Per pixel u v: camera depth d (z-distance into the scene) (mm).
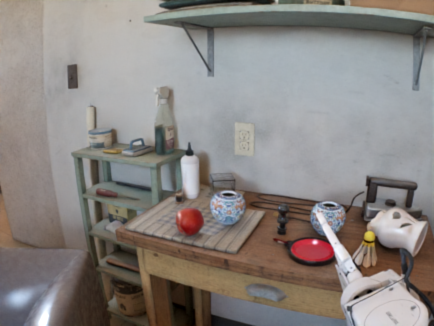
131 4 1245
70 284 728
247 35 1104
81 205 1378
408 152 992
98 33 1349
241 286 849
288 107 1121
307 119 1106
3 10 1710
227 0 863
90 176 1503
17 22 1699
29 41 1708
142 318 1500
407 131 976
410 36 884
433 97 908
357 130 1046
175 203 1113
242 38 1114
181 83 1255
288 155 1168
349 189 1110
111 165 1513
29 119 1864
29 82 1787
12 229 2243
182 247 863
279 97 1123
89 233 1411
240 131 1235
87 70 1427
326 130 1089
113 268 1469
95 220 1555
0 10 1718
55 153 1669
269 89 1129
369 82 986
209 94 1223
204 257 840
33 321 610
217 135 1256
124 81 1359
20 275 796
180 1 909
